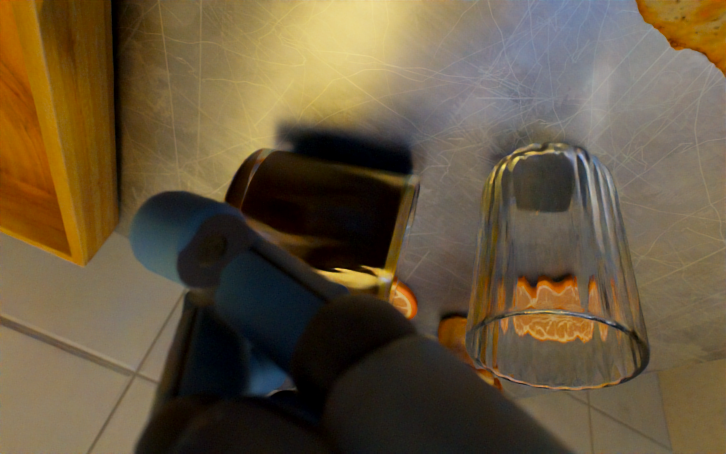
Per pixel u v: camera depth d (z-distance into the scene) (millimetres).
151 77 239
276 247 67
